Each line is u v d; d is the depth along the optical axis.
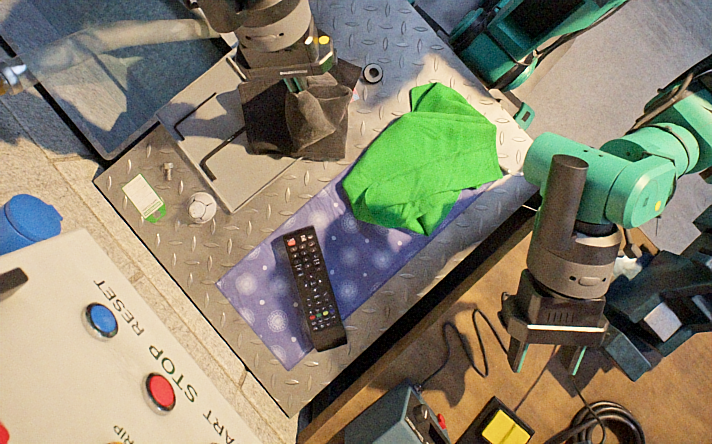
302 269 0.742
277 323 0.756
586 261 0.489
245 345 0.753
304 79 0.626
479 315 0.716
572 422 0.707
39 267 0.323
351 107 0.788
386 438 0.618
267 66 0.556
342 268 0.766
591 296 0.502
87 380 0.288
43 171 0.683
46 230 0.496
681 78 0.691
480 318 0.716
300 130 0.705
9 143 0.663
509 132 0.791
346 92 0.761
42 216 0.507
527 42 1.013
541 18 0.992
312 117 0.682
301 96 0.649
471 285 0.725
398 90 0.792
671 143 0.572
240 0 0.443
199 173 0.774
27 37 0.896
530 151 0.533
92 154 0.856
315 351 0.755
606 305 0.702
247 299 0.758
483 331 0.715
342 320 0.758
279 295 0.760
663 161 0.489
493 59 1.046
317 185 0.776
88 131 0.825
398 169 0.760
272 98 0.760
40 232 0.486
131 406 0.302
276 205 0.772
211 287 0.759
